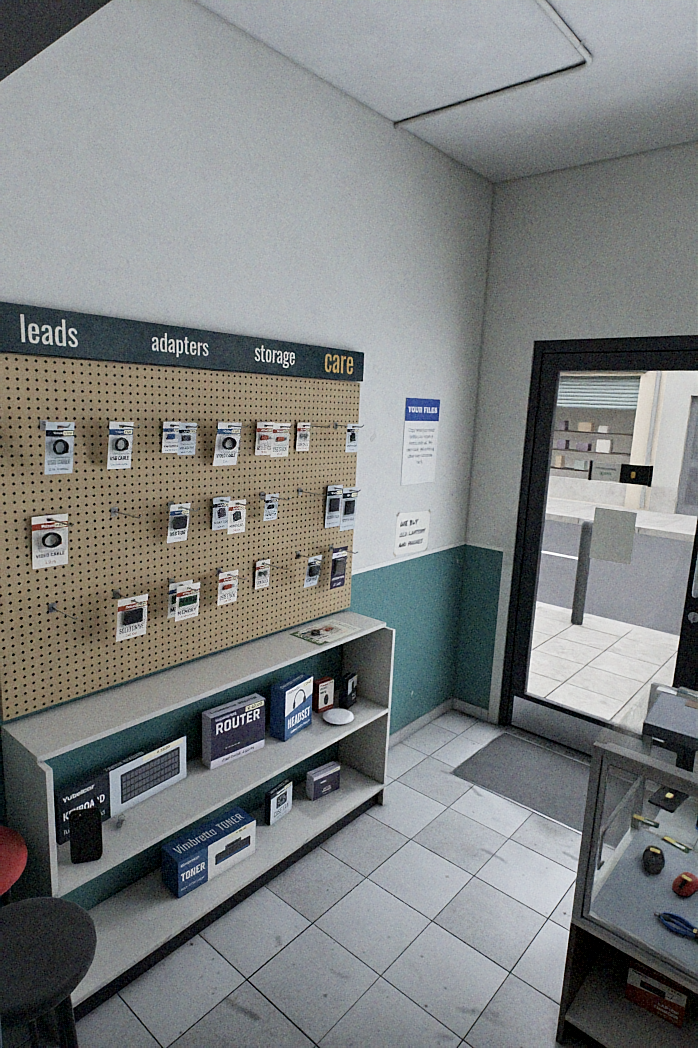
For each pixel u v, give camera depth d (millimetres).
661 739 1661
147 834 1908
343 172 2446
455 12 1876
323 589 2708
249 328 2217
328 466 2610
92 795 1909
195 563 2169
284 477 2428
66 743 1692
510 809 2871
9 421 1642
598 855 1633
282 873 2424
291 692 2451
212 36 1936
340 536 2739
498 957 2092
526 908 2303
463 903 2314
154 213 1881
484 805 2892
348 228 2515
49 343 1674
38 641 1792
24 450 1682
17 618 1737
